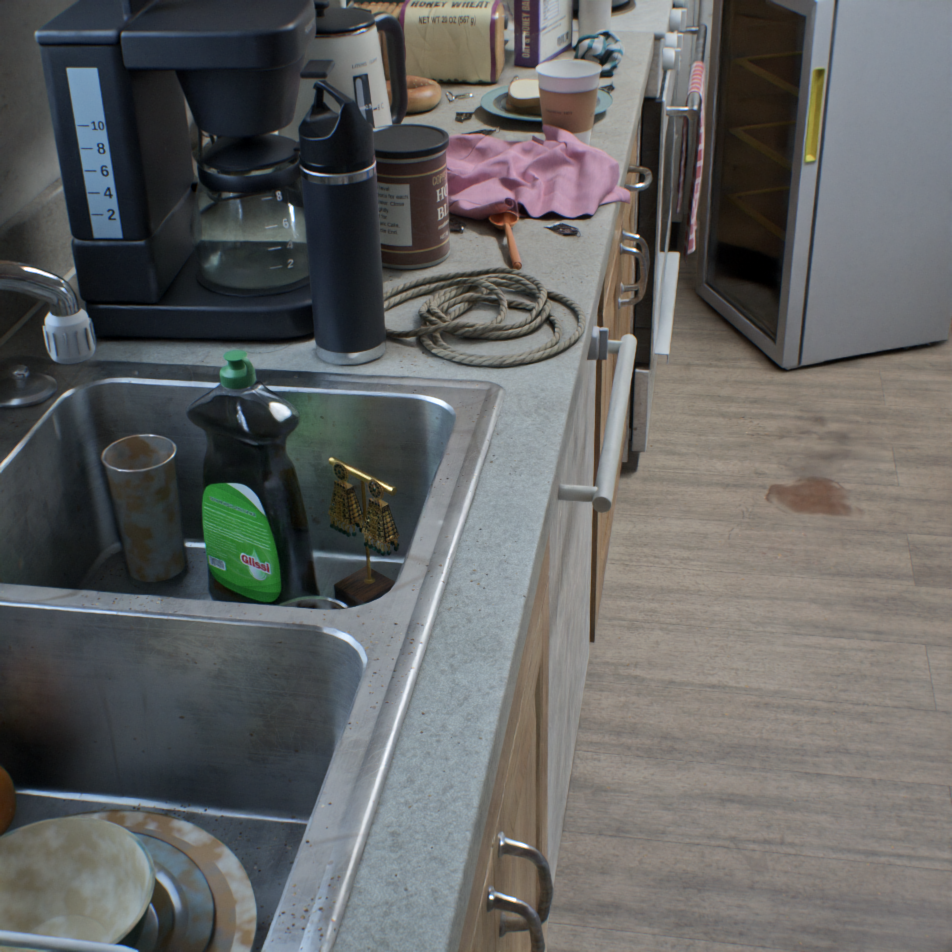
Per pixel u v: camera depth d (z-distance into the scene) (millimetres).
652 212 2777
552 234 1762
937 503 2933
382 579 1420
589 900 2056
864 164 3229
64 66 1382
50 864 1076
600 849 2140
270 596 1370
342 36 1773
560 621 1766
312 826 907
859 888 2062
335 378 1437
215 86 1409
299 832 1158
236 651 1108
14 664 1152
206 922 1053
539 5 2352
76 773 1193
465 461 1290
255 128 1444
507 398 1398
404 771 951
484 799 943
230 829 1163
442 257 1693
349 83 1797
